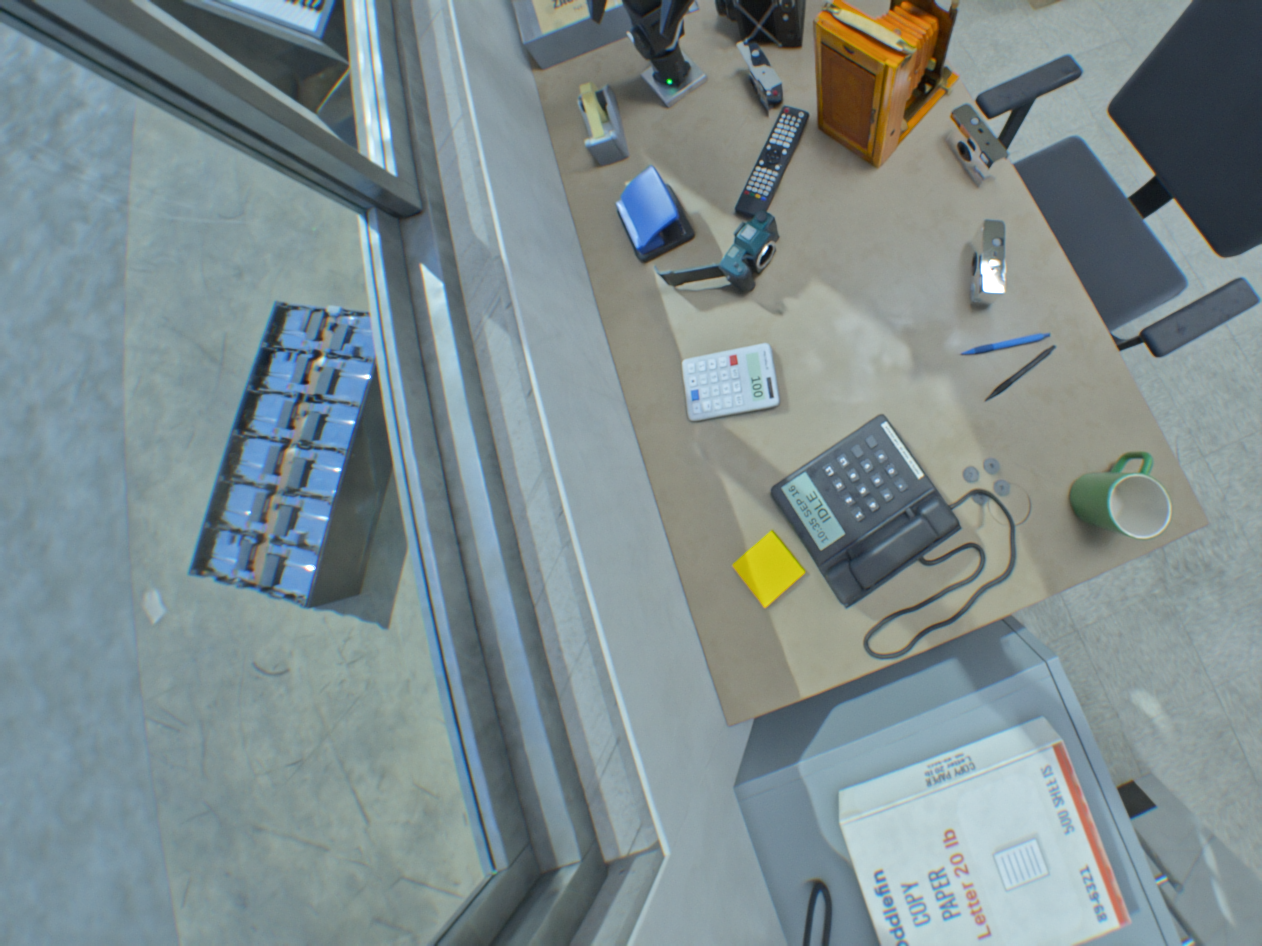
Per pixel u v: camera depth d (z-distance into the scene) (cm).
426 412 43.1
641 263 72.5
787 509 59.1
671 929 33.1
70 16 23.8
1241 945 70.0
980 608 58.6
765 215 64.8
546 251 61.4
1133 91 85.7
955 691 54.7
